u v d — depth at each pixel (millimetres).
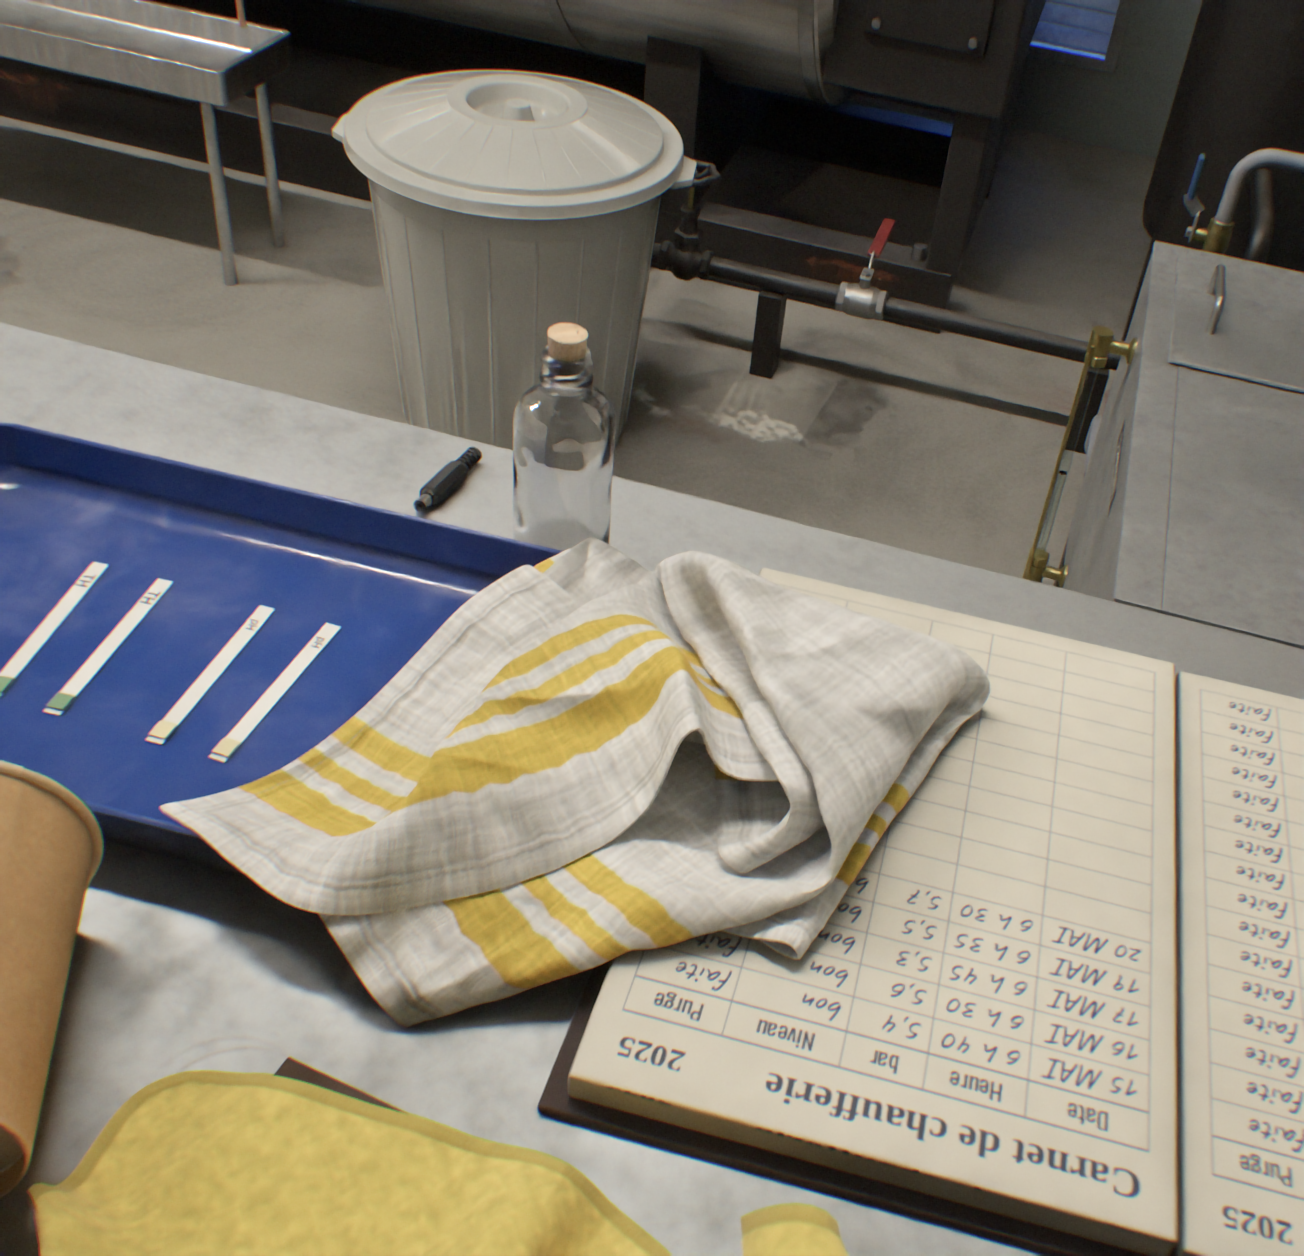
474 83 1996
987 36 2312
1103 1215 388
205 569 561
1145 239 3127
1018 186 3271
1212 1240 389
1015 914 463
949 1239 392
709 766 489
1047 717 537
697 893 438
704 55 2504
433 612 557
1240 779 529
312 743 498
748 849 449
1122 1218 388
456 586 570
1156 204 2490
